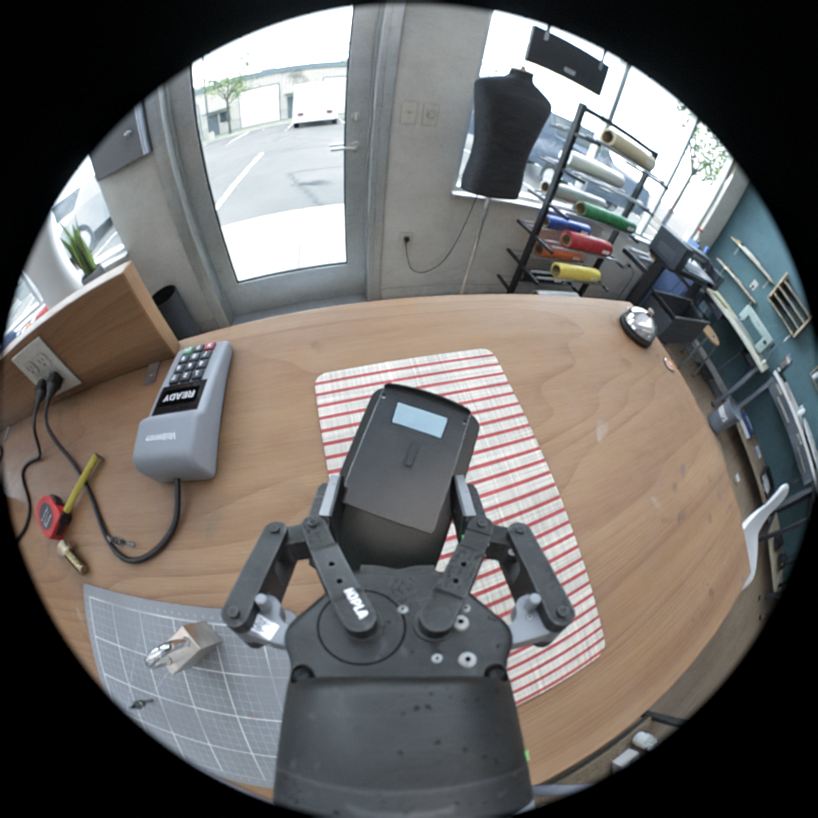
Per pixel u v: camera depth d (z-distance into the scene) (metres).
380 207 1.230
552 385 0.339
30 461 0.171
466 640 0.079
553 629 0.081
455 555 0.109
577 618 0.206
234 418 0.273
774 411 1.279
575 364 0.364
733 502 0.280
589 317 0.428
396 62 0.546
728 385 1.896
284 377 0.303
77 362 0.215
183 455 0.197
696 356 2.113
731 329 1.713
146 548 0.190
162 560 0.190
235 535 0.218
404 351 0.337
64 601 0.113
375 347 0.336
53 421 0.219
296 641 0.074
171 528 0.201
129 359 0.265
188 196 0.844
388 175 1.084
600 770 0.368
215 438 0.249
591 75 0.489
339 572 0.099
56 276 0.520
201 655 0.142
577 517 0.259
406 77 0.627
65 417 0.229
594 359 0.376
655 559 0.237
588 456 0.296
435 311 0.378
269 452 0.261
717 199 1.066
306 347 0.326
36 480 0.168
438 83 0.667
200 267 1.165
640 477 0.289
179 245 1.004
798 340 0.835
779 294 0.939
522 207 1.360
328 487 0.155
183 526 0.211
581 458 0.293
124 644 0.126
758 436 1.515
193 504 0.224
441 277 1.768
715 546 0.241
